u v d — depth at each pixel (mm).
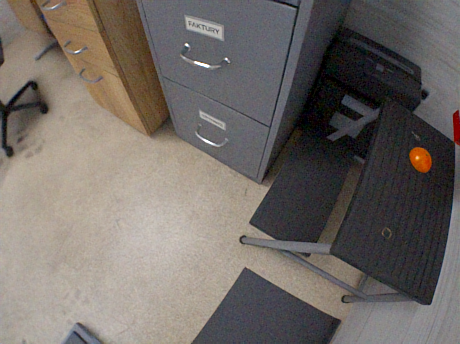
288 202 609
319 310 665
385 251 324
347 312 658
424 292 284
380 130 437
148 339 634
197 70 554
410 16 561
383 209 359
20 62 1398
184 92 672
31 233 792
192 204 857
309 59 461
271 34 357
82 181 904
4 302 640
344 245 334
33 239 780
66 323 637
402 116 457
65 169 932
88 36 551
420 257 314
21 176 918
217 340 633
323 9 343
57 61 1330
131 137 1000
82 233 802
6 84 1280
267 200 611
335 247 336
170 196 872
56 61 1332
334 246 340
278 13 317
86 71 786
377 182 381
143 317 670
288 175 645
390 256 319
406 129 437
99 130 1024
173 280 732
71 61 800
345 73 639
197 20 416
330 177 637
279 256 764
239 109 587
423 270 302
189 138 929
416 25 569
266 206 603
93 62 678
